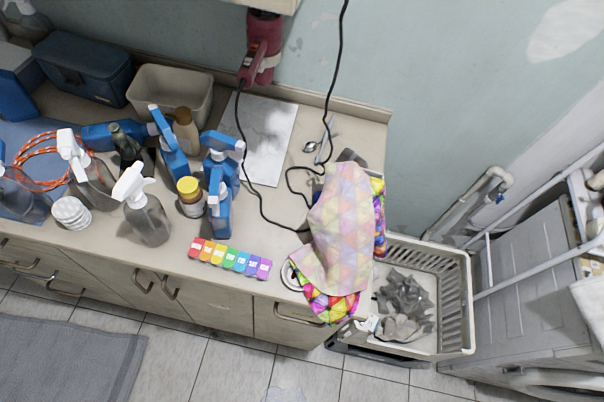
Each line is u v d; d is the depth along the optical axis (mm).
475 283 1380
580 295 826
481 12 720
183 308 1176
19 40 1012
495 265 1275
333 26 812
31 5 849
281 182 876
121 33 950
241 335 1508
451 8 725
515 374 1110
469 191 1191
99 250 734
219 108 975
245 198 841
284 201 850
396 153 1143
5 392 1299
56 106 909
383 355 1523
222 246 746
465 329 1151
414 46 813
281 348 1502
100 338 1426
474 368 1275
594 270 896
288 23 828
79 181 636
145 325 1479
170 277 845
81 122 893
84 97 927
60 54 844
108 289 1157
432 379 1514
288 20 822
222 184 656
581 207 933
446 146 1069
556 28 717
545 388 1259
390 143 1109
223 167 722
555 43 743
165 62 987
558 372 1021
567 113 883
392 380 1492
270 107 991
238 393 1397
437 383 1508
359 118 1022
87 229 753
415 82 897
